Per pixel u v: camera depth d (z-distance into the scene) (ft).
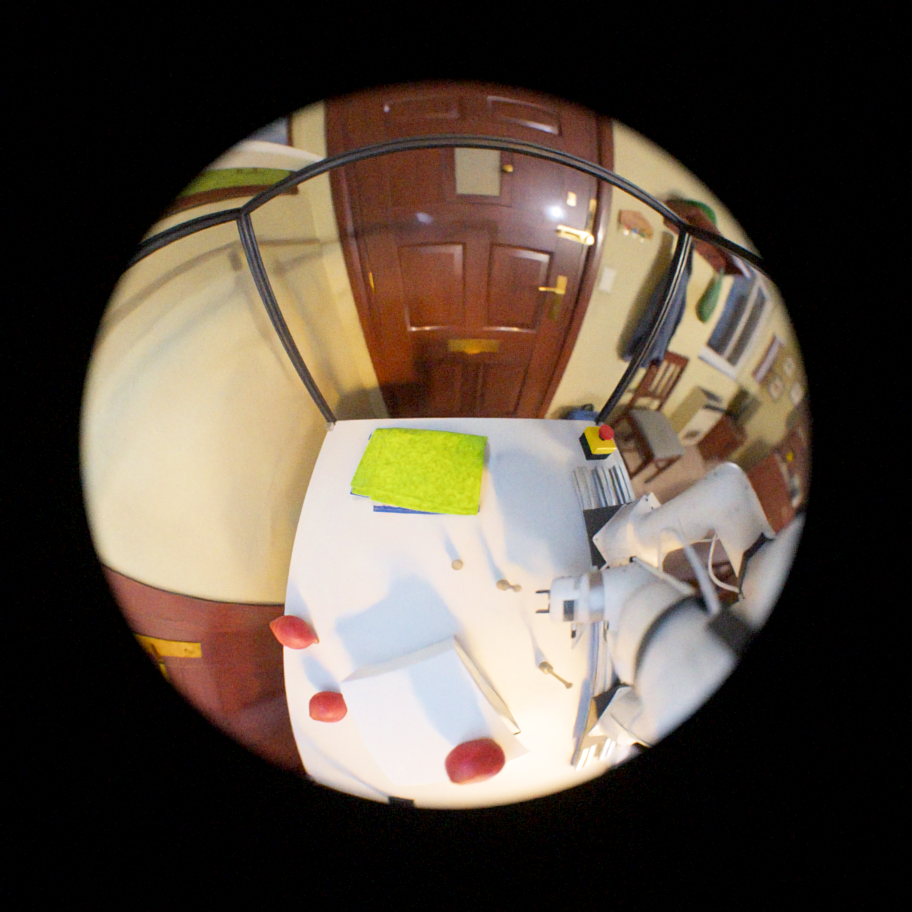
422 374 3.598
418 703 0.444
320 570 1.082
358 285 2.173
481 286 2.296
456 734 0.292
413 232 1.684
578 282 2.022
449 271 2.146
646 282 1.631
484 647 0.823
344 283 2.154
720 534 0.301
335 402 2.738
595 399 3.826
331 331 2.415
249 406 1.247
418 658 0.685
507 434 1.669
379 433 1.642
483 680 0.655
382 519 1.303
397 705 0.432
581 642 0.746
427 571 1.111
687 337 2.040
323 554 1.147
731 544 0.232
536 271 2.032
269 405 1.491
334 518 1.298
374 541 1.217
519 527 1.244
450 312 2.648
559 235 1.531
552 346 2.972
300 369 1.244
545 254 1.823
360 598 0.999
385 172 0.947
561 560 1.092
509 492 1.388
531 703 0.534
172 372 0.484
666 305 0.670
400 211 1.433
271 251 0.971
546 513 1.283
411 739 0.268
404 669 0.600
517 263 1.981
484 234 1.694
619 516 1.002
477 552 1.170
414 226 1.617
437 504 1.261
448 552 1.177
